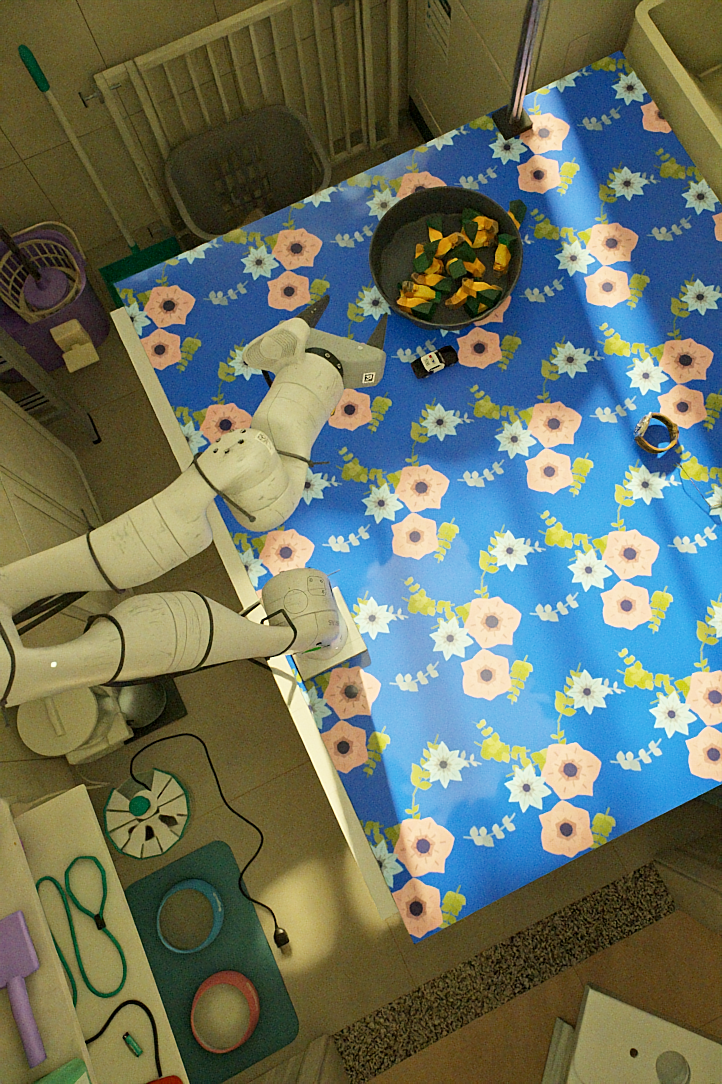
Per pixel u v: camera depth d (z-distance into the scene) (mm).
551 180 1565
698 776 1300
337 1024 2015
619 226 1537
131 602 884
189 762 2174
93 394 2438
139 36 2004
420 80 2356
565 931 2045
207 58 2139
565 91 1609
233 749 2177
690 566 1379
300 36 2210
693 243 1522
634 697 1332
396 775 1316
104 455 2391
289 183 2446
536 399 1461
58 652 785
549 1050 1975
